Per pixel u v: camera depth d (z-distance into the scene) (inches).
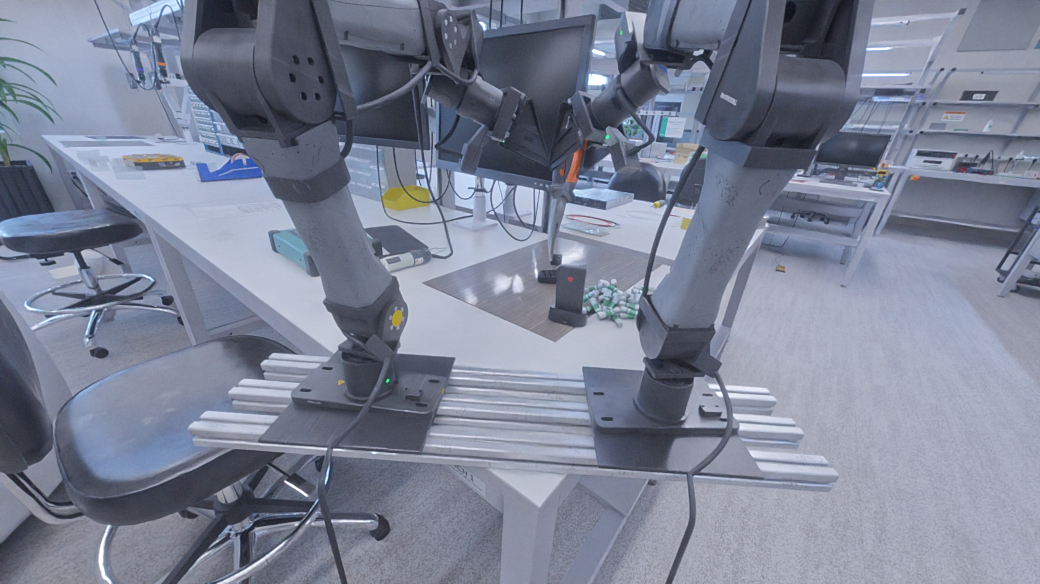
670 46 16.75
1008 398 78.91
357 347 18.39
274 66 10.18
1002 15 177.61
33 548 42.66
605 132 23.03
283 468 53.85
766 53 10.48
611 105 22.01
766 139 11.53
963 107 193.83
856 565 46.20
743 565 45.43
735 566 45.27
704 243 14.28
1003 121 187.54
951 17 110.74
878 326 105.99
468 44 20.73
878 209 120.31
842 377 82.36
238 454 28.15
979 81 188.23
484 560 44.26
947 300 126.72
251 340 40.95
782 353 89.95
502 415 19.56
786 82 10.69
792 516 51.64
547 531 18.71
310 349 28.62
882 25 119.28
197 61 10.69
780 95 10.75
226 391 34.26
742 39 11.19
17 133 132.36
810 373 83.04
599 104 22.48
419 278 37.42
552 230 25.85
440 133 44.77
